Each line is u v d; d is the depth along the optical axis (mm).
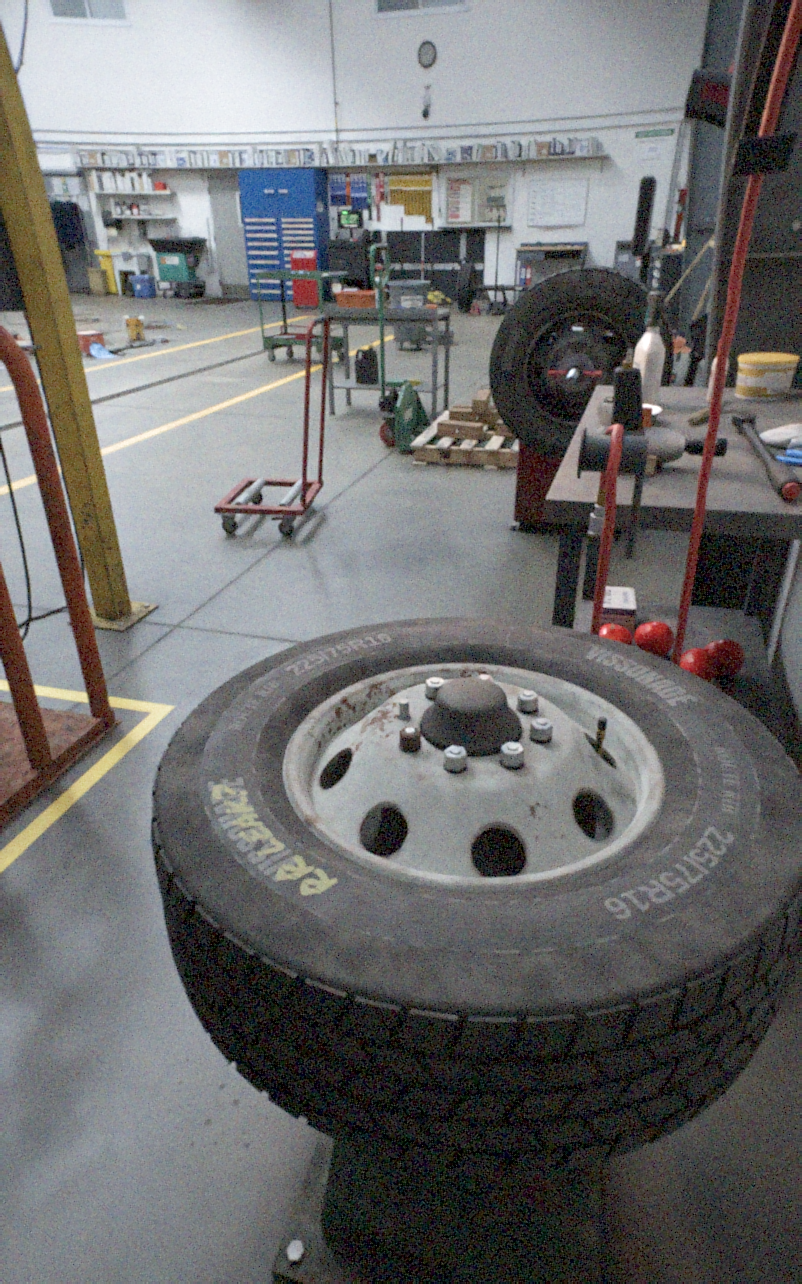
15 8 16064
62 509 2096
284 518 3896
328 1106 720
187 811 839
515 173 14727
